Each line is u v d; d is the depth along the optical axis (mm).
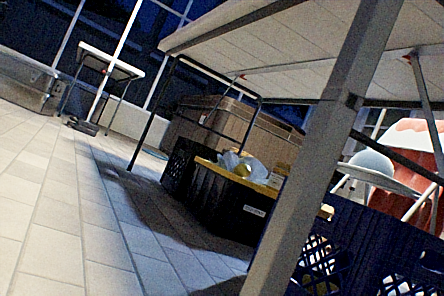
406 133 1825
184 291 672
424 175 687
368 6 317
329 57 1188
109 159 2057
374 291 677
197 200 1457
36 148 1441
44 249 597
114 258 684
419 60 961
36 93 2906
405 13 787
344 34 996
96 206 984
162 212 1268
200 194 1451
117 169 1812
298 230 303
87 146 2216
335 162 309
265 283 298
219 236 1280
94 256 654
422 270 724
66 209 849
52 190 955
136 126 5890
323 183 307
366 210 720
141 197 1372
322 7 905
